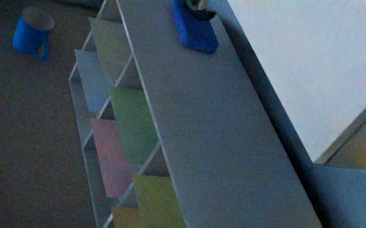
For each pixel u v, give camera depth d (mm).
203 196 931
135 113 1138
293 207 1029
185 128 1038
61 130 1330
